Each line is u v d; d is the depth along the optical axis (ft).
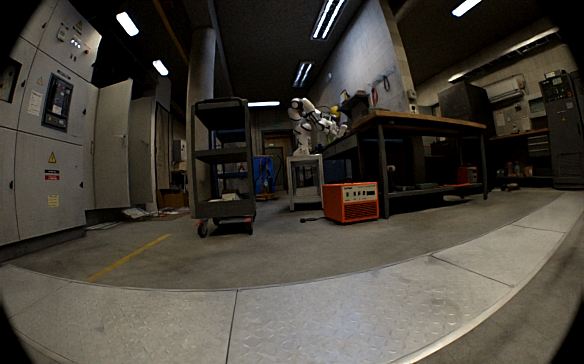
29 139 2.359
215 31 8.122
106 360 0.777
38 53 1.973
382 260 2.546
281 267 2.689
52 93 2.857
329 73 13.296
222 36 10.014
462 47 9.844
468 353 0.749
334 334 1.274
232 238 4.439
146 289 1.931
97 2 4.448
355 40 9.335
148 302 1.666
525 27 5.098
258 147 23.773
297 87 18.362
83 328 0.995
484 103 9.811
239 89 17.625
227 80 13.718
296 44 11.673
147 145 8.464
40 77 2.317
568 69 3.347
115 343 0.975
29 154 2.404
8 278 1.059
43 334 0.670
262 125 23.795
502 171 8.920
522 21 4.888
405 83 6.672
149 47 9.225
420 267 2.103
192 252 3.461
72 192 4.049
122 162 6.540
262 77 15.876
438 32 9.023
